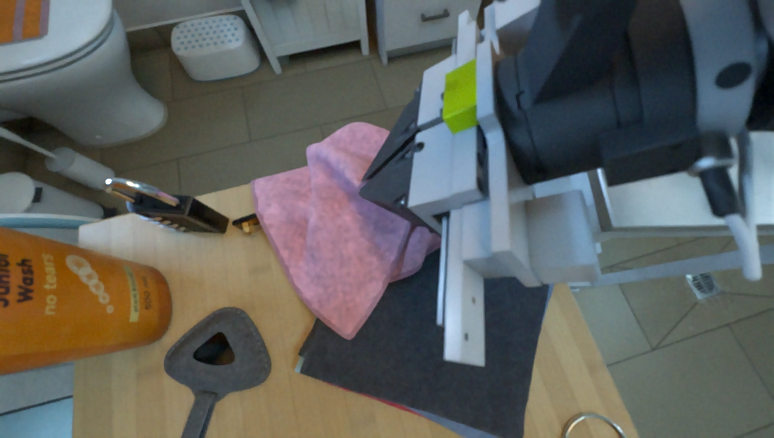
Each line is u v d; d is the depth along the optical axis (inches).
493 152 4.16
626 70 3.36
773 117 3.22
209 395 8.28
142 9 47.50
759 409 36.31
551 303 9.46
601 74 3.43
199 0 48.56
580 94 3.65
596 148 3.93
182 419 8.38
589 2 2.36
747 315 39.74
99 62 34.19
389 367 7.83
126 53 37.15
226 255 9.84
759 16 3.04
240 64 49.57
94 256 7.33
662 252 42.34
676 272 23.26
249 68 50.81
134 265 8.52
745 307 40.06
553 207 4.24
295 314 9.28
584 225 3.89
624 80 3.39
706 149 3.40
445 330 3.91
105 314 6.92
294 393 8.60
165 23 50.05
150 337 8.43
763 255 17.82
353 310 8.23
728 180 3.32
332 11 44.28
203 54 46.66
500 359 8.01
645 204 9.63
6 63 30.27
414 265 8.49
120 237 10.00
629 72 3.35
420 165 5.01
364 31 48.57
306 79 51.35
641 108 3.40
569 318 9.32
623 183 3.97
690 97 3.14
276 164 46.16
